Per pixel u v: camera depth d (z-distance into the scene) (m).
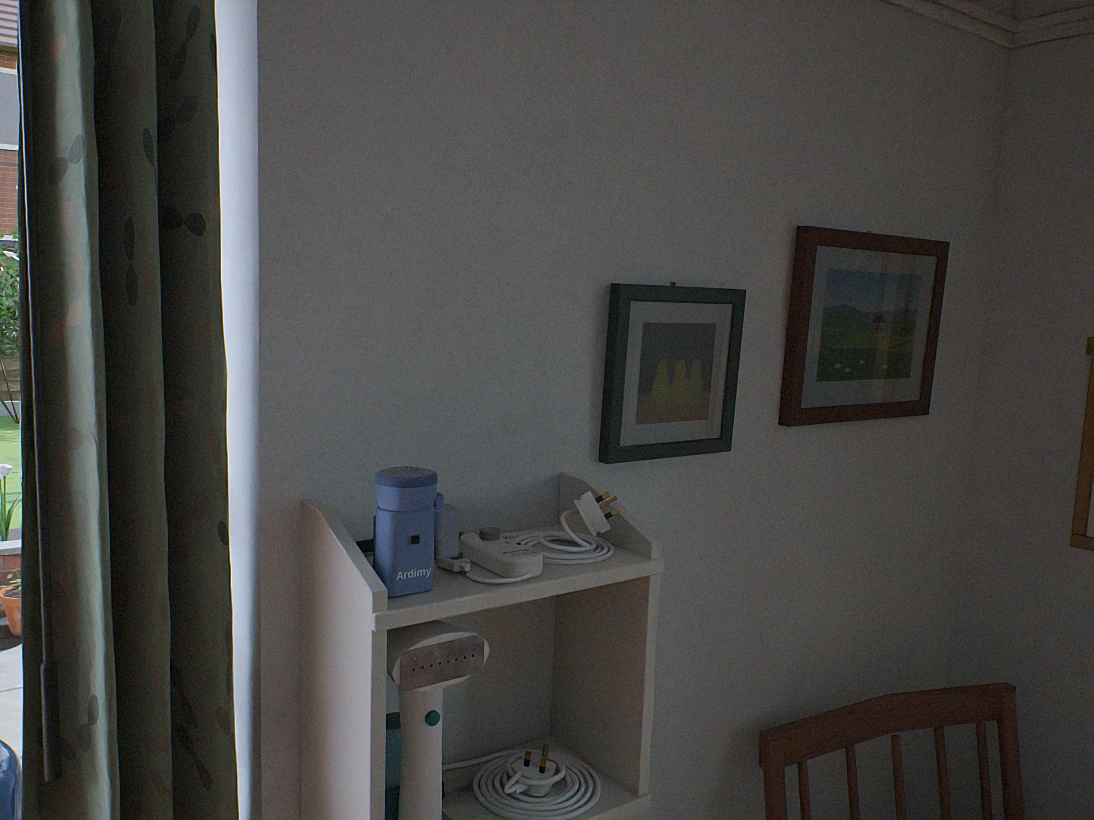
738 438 1.394
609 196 1.187
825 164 1.432
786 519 1.488
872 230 1.524
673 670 1.375
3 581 4.283
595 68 1.148
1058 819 1.697
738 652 1.460
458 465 1.104
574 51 1.126
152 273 0.862
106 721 0.887
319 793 0.985
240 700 1.055
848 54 1.430
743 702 1.483
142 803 0.978
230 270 1.008
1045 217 1.663
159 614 0.909
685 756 1.417
